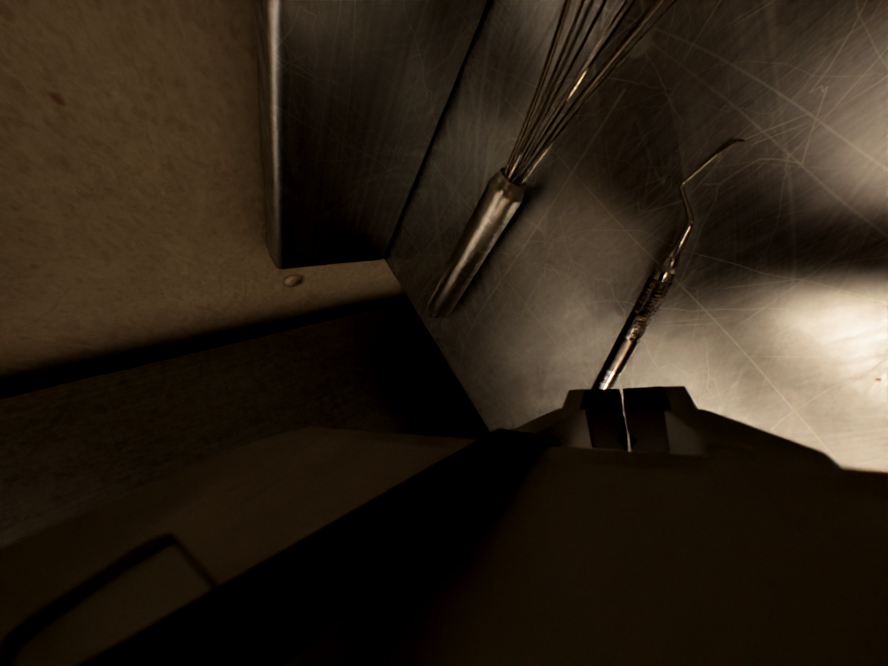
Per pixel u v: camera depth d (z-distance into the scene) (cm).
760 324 10.4
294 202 17.0
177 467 20.3
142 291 19.3
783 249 9.5
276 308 29.0
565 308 15.7
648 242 12.1
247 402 24.4
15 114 10.4
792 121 8.6
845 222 8.5
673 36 9.7
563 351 16.6
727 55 9.0
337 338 31.6
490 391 22.5
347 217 20.3
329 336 31.2
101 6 9.5
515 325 18.6
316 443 7.0
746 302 10.5
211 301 23.4
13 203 12.4
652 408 6.4
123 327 21.0
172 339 24.8
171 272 19.2
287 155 14.4
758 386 11.0
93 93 11.0
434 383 35.5
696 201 10.6
